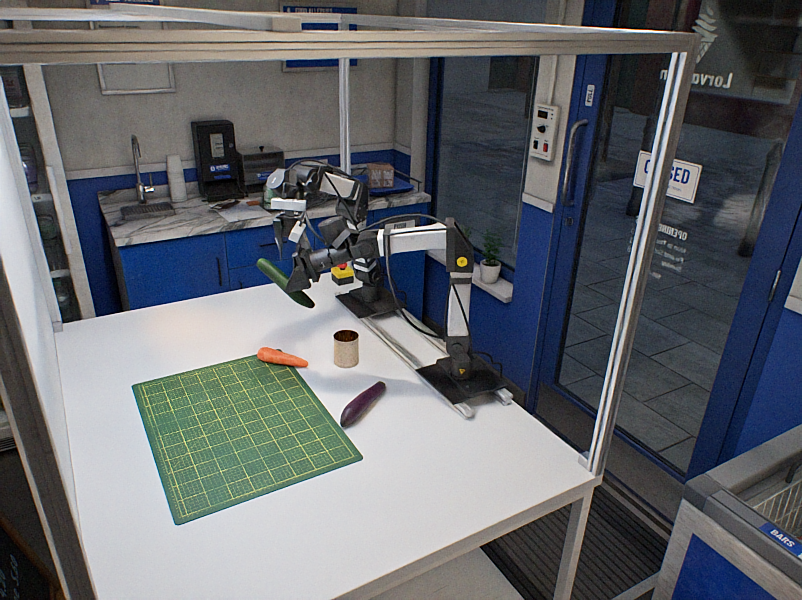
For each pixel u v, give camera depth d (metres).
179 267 2.738
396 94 3.525
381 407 1.681
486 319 3.182
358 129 3.509
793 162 1.717
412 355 1.877
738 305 1.947
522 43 0.868
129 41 0.621
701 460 2.189
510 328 3.016
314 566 1.201
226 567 1.194
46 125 2.208
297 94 3.254
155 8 1.216
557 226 2.591
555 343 2.755
